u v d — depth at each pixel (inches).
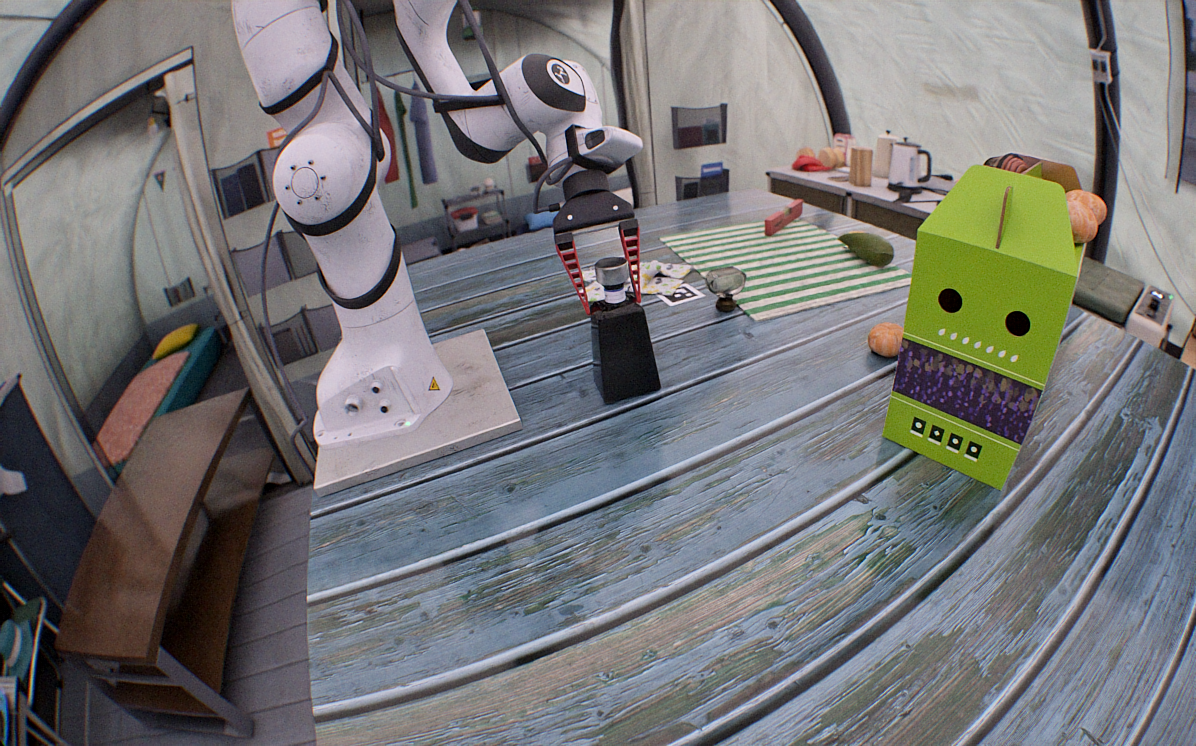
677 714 11.65
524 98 20.74
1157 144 42.87
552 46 134.32
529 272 42.07
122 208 65.02
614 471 20.86
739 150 86.33
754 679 12.56
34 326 23.65
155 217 80.78
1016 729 9.42
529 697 11.95
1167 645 9.64
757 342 29.84
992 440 17.60
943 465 19.79
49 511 21.56
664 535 17.76
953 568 15.18
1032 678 10.74
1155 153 44.02
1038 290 14.32
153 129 48.40
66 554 22.51
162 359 84.46
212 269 44.23
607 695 12.18
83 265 50.20
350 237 17.92
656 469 20.90
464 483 20.15
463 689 11.90
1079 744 8.16
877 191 69.74
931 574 15.13
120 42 22.63
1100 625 11.51
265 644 36.47
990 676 11.26
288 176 14.05
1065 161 58.62
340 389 20.74
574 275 24.18
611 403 25.15
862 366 27.00
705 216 54.16
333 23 43.13
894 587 14.92
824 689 12.02
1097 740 8.00
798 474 20.19
